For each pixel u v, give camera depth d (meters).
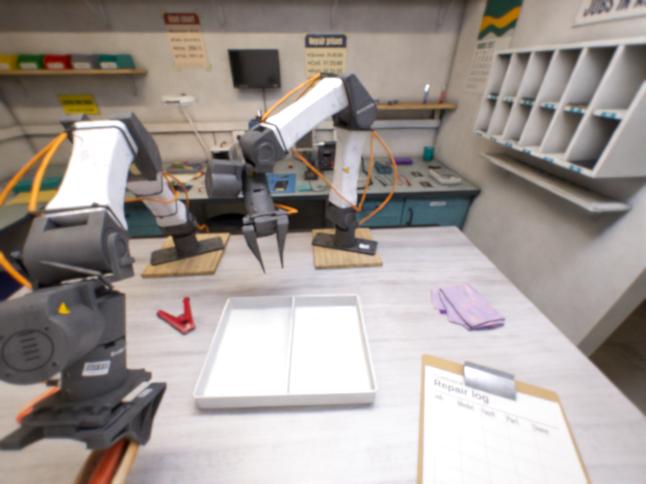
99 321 0.259
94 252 0.274
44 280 0.273
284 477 0.365
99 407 0.262
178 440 0.402
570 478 0.359
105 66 1.457
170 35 1.547
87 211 0.294
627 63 0.677
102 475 0.277
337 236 0.776
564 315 1.031
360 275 0.720
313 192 1.462
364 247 0.785
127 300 0.646
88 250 0.273
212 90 1.716
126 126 0.398
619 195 0.834
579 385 0.469
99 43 1.547
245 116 1.813
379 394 0.457
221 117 1.807
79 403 0.269
